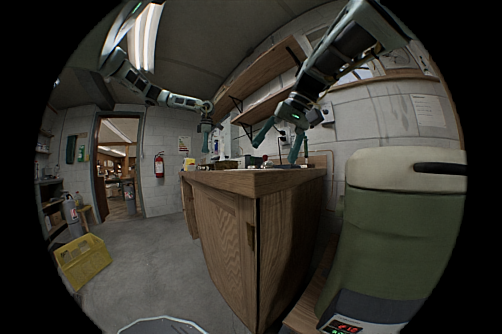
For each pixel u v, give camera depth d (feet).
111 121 4.350
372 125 0.946
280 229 0.668
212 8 0.871
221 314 1.128
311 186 1.102
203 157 6.693
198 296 1.459
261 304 0.601
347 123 1.226
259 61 1.623
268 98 1.640
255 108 1.975
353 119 1.145
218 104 3.251
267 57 1.509
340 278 0.316
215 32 1.724
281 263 0.738
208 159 4.848
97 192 2.836
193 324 0.559
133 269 1.519
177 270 2.064
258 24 1.545
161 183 5.535
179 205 6.301
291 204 0.757
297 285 1.332
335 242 1.218
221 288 1.312
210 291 1.646
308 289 0.644
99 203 2.887
